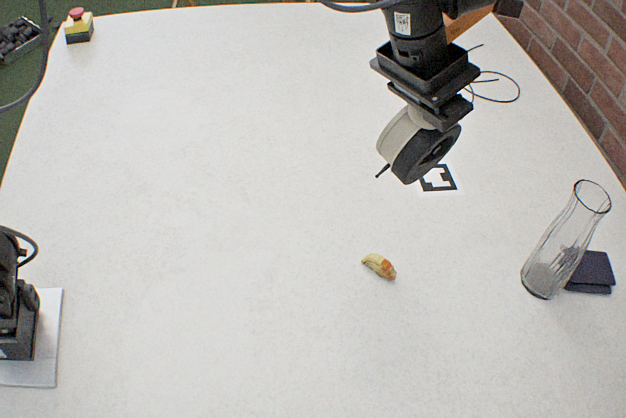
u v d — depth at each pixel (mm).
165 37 1227
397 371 702
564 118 1148
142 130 989
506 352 730
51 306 706
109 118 1007
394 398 675
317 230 858
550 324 767
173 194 884
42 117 999
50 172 896
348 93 1118
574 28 1309
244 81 1118
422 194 932
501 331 754
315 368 697
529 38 1551
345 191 921
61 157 924
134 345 693
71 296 732
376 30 1322
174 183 901
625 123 1169
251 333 724
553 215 928
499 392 687
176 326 720
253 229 848
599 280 807
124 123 999
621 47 1121
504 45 1353
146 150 952
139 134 980
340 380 688
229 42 1225
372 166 970
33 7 2843
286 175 936
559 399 679
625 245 893
